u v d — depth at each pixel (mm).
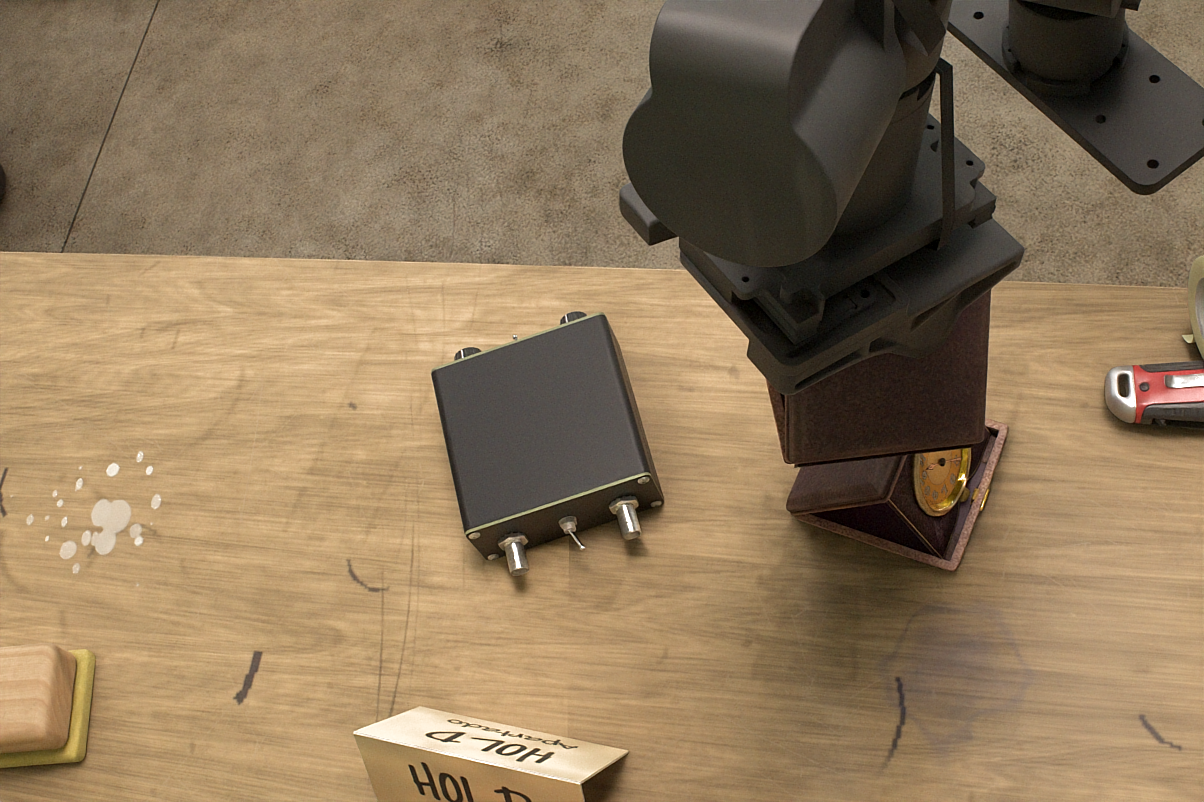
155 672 763
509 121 2042
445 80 2100
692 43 332
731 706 694
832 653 695
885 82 363
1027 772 653
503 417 743
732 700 695
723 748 686
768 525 731
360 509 782
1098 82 796
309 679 744
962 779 657
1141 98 785
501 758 647
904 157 439
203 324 858
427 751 647
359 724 727
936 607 695
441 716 710
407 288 840
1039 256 1781
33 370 870
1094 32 756
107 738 751
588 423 731
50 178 2178
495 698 719
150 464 822
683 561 732
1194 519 688
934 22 367
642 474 713
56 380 863
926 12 362
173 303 870
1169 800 634
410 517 773
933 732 669
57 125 2225
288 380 828
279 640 757
